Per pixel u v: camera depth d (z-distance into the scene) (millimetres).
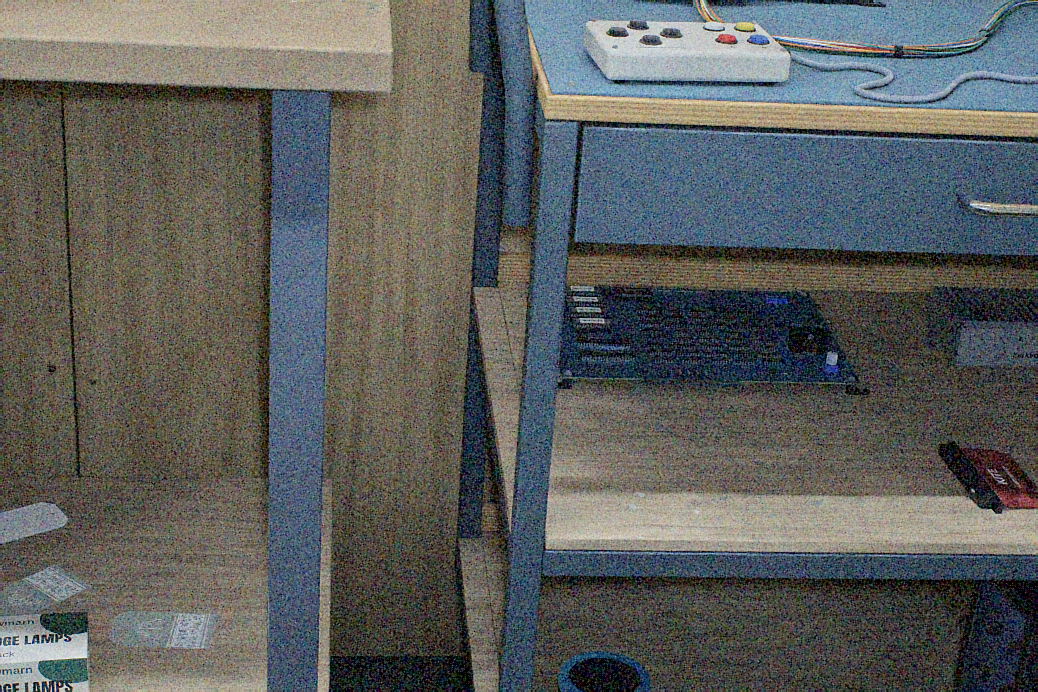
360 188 1847
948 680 1789
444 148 1837
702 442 1568
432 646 2096
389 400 1954
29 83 1771
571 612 1855
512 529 1411
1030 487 1529
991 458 1570
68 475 1866
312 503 1348
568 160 1274
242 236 1859
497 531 1992
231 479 1881
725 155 1282
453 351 1936
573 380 1663
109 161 1812
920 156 1295
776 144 1281
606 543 1413
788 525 1447
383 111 1815
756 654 1808
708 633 1836
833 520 1460
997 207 1282
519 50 1288
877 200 1307
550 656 1781
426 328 1921
